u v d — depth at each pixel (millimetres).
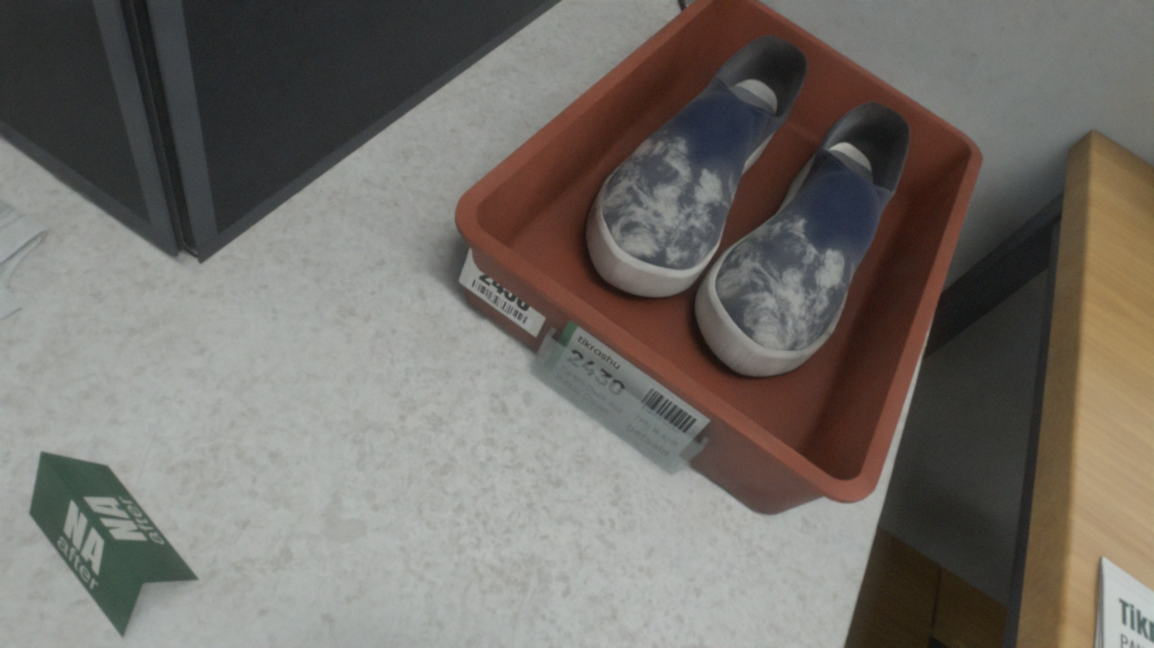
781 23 594
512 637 338
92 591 294
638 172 471
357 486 355
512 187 412
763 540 406
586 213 502
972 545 1023
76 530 286
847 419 420
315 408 370
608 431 415
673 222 452
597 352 384
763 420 448
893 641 748
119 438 334
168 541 316
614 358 380
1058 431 401
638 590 369
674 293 469
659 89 586
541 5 611
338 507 347
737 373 463
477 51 552
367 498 353
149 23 276
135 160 332
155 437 339
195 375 361
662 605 368
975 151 573
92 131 336
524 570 357
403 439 375
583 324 362
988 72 625
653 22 674
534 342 417
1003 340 787
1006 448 881
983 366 821
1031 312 750
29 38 309
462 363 411
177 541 317
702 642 364
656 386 377
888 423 383
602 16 654
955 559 1060
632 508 393
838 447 404
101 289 371
